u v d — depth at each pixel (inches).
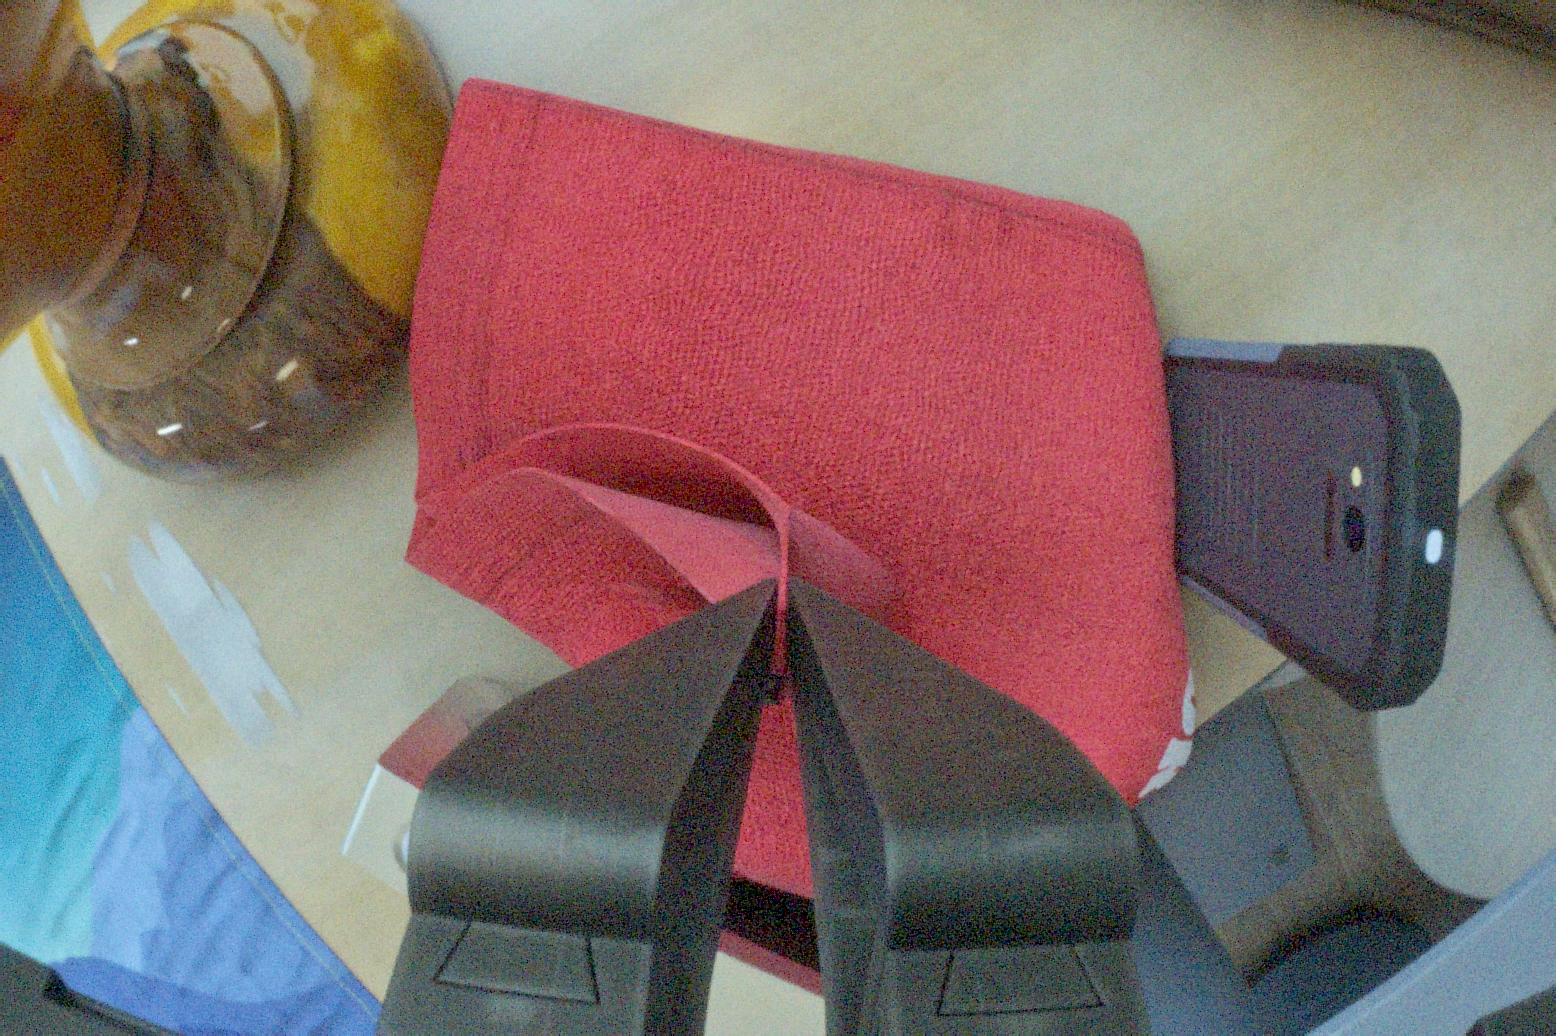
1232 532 8.22
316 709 11.19
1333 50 9.46
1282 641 7.14
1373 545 5.71
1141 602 9.43
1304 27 9.44
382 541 10.81
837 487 9.40
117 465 10.79
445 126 9.52
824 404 9.24
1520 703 18.29
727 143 9.31
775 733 9.36
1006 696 3.77
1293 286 9.99
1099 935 2.72
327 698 11.16
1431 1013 12.85
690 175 9.25
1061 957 2.69
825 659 4.24
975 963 2.69
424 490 10.56
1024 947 2.73
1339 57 9.47
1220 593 8.49
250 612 11.02
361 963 11.82
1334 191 9.77
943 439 9.35
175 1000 12.20
